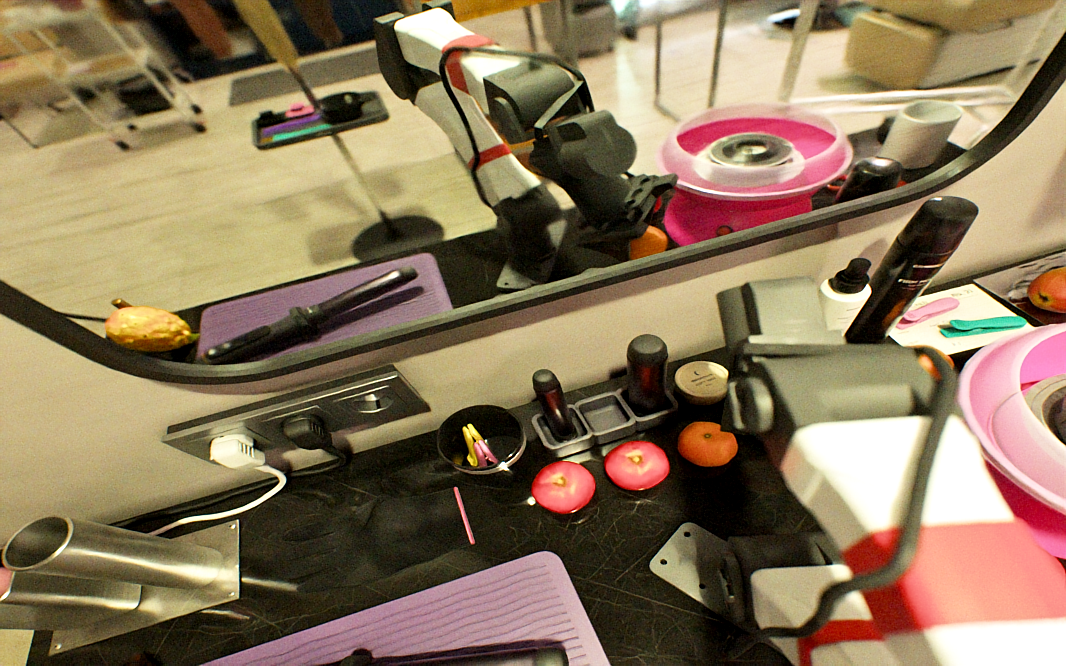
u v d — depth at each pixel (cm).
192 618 54.8
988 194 57.8
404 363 54.4
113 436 51.3
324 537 58.5
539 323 55.0
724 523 54.0
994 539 18.1
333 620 52.6
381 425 64.2
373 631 51.3
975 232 64.3
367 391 53.2
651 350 48.7
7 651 73.6
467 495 59.8
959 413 22.6
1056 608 16.6
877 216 55.5
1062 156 55.5
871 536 19.7
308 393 52.7
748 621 44.2
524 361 60.7
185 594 56.2
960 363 62.6
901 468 21.0
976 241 66.4
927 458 20.3
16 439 47.7
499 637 49.6
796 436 23.7
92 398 45.9
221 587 56.2
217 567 57.1
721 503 55.4
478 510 58.4
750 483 56.4
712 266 54.9
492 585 52.7
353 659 46.3
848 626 30.2
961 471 20.6
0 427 45.8
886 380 24.5
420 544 56.4
